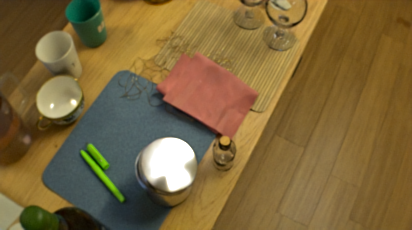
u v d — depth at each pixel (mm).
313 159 1701
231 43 799
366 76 1888
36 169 683
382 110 1807
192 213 654
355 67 1910
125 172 680
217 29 814
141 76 767
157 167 562
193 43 798
